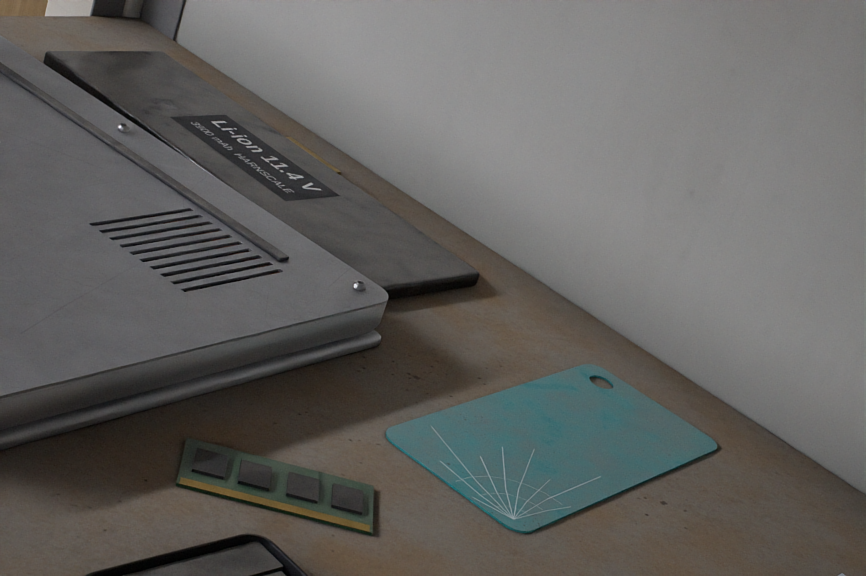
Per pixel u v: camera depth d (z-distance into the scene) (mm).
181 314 630
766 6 736
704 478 696
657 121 777
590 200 806
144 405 604
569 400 718
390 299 754
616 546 626
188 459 586
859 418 730
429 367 708
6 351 568
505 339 755
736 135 752
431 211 864
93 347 588
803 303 741
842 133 720
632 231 793
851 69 714
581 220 811
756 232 751
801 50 728
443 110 858
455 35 847
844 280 727
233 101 894
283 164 836
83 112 774
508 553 599
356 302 685
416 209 861
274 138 865
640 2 776
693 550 641
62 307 607
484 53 837
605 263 805
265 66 935
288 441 620
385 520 593
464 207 856
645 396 745
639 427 716
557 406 710
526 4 817
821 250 732
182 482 572
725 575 632
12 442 559
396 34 872
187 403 622
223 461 589
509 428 679
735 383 767
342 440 632
